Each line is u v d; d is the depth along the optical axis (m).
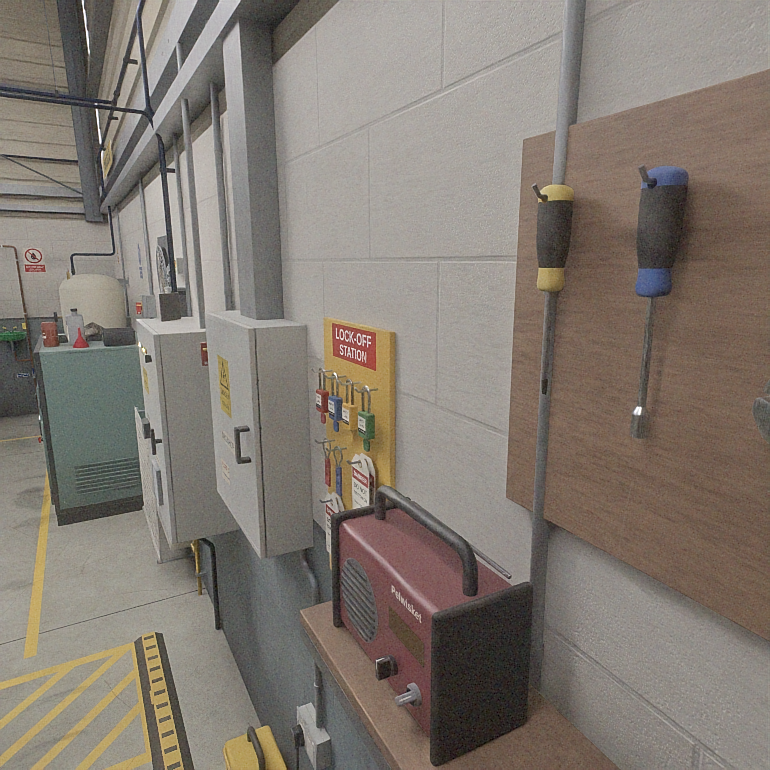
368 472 1.052
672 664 0.562
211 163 2.022
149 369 2.221
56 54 6.403
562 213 0.562
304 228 1.302
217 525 2.227
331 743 1.518
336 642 0.763
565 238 0.570
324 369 1.287
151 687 2.446
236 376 1.443
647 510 0.544
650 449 0.534
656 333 0.515
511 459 0.712
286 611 1.780
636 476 0.551
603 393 0.574
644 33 0.519
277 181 1.426
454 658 0.560
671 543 0.526
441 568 0.640
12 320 6.640
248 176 1.391
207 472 2.168
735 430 0.463
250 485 1.433
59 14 6.203
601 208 0.554
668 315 0.503
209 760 2.124
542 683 0.736
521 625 0.597
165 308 2.404
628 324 0.540
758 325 0.439
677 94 0.497
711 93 0.454
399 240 0.933
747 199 0.438
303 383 1.383
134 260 4.796
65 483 3.946
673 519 0.521
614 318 0.553
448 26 0.764
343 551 0.750
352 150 1.048
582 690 0.674
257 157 1.392
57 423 3.852
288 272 1.431
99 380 3.920
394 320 0.976
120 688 2.479
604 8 0.552
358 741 1.341
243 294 1.550
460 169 0.772
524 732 0.621
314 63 1.155
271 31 1.401
